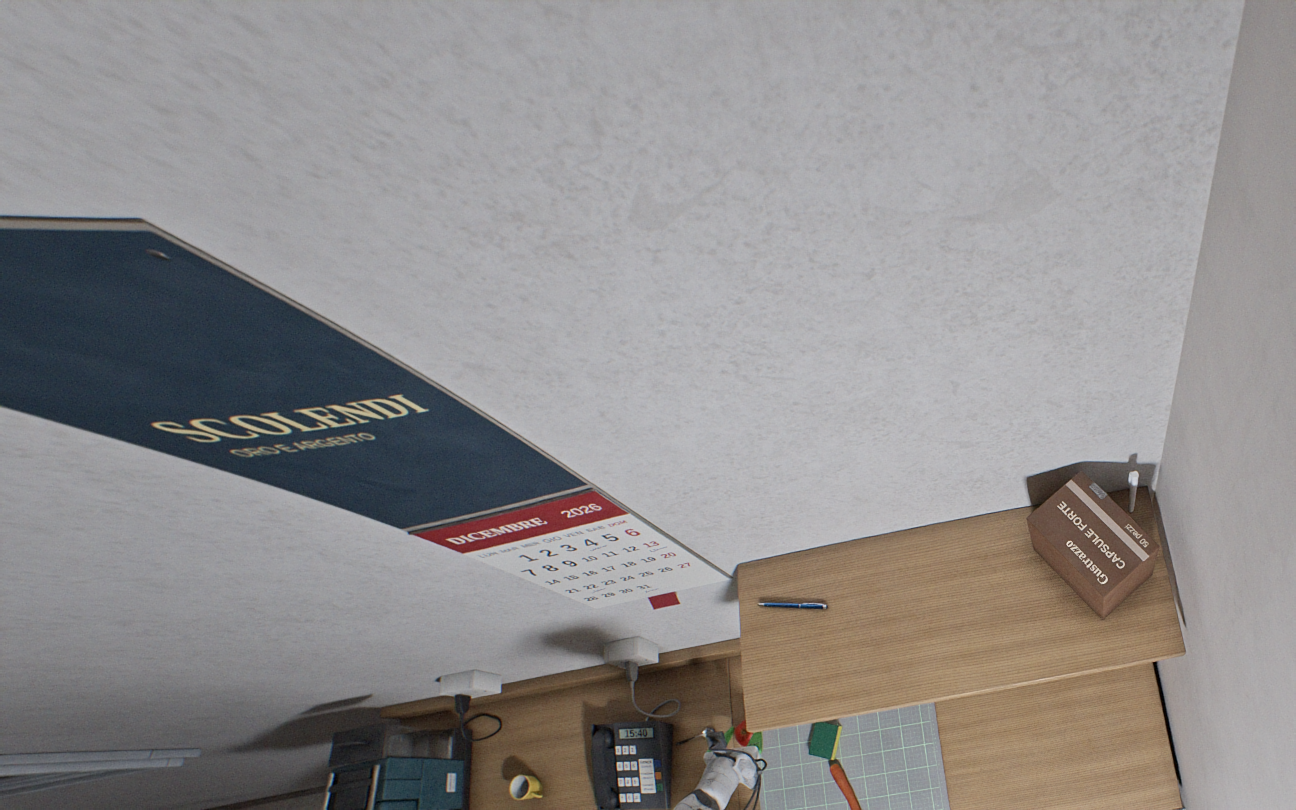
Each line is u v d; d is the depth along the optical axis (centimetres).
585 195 46.1
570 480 80.9
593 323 58.2
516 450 72.4
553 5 35.6
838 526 112.9
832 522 111.0
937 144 49.5
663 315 59.8
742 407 76.7
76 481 66.4
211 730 149.2
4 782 153.9
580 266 51.9
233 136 40.0
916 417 87.1
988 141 50.1
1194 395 81.8
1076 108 48.5
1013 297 69.0
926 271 62.9
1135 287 70.8
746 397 75.1
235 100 38.5
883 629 114.4
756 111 43.4
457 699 142.7
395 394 60.1
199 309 49.6
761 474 92.0
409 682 142.0
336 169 41.8
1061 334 76.5
